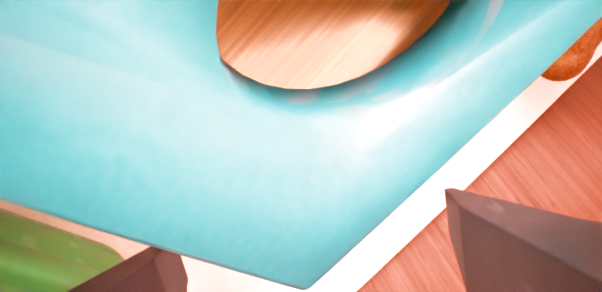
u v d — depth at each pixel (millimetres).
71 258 244
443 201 346
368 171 110
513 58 105
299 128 97
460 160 328
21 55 73
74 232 261
